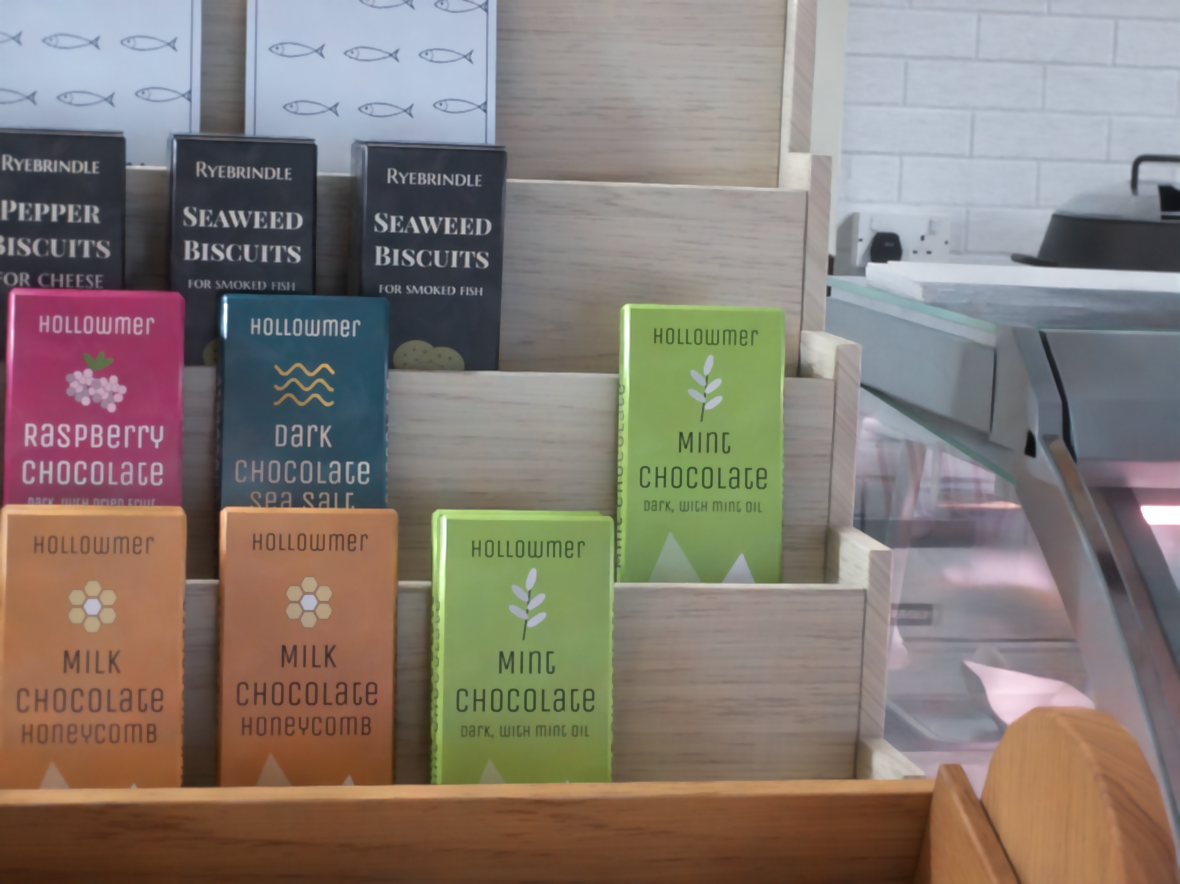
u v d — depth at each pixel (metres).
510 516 1.168
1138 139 4.333
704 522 1.245
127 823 1.004
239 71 1.324
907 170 4.271
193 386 1.217
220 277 1.226
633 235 1.312
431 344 1.248
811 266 1.330
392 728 1.165
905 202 4.277
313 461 1.213
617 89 1.359
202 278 1.224
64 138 1.205
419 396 1.236
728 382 1.249
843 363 1.270
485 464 1.246
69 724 1.128
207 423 1.220
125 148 1.212
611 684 1.172
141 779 1.132
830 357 1.281
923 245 4.247
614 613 1.197
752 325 1.252
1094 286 1.572
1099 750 0.939
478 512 1.175
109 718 1.131
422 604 1.181
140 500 1.187
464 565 1.162
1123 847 0.911
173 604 1.138
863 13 4.225
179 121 1.299
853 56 4.231
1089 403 1.368
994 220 4.307
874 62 4.238
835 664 1.219
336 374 1.216
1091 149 4.321
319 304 1.217
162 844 1.011
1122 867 0.909
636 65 1.359
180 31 1.301
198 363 1.229
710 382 1.248
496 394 1.242
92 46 1.293
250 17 1.311
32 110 1.287
